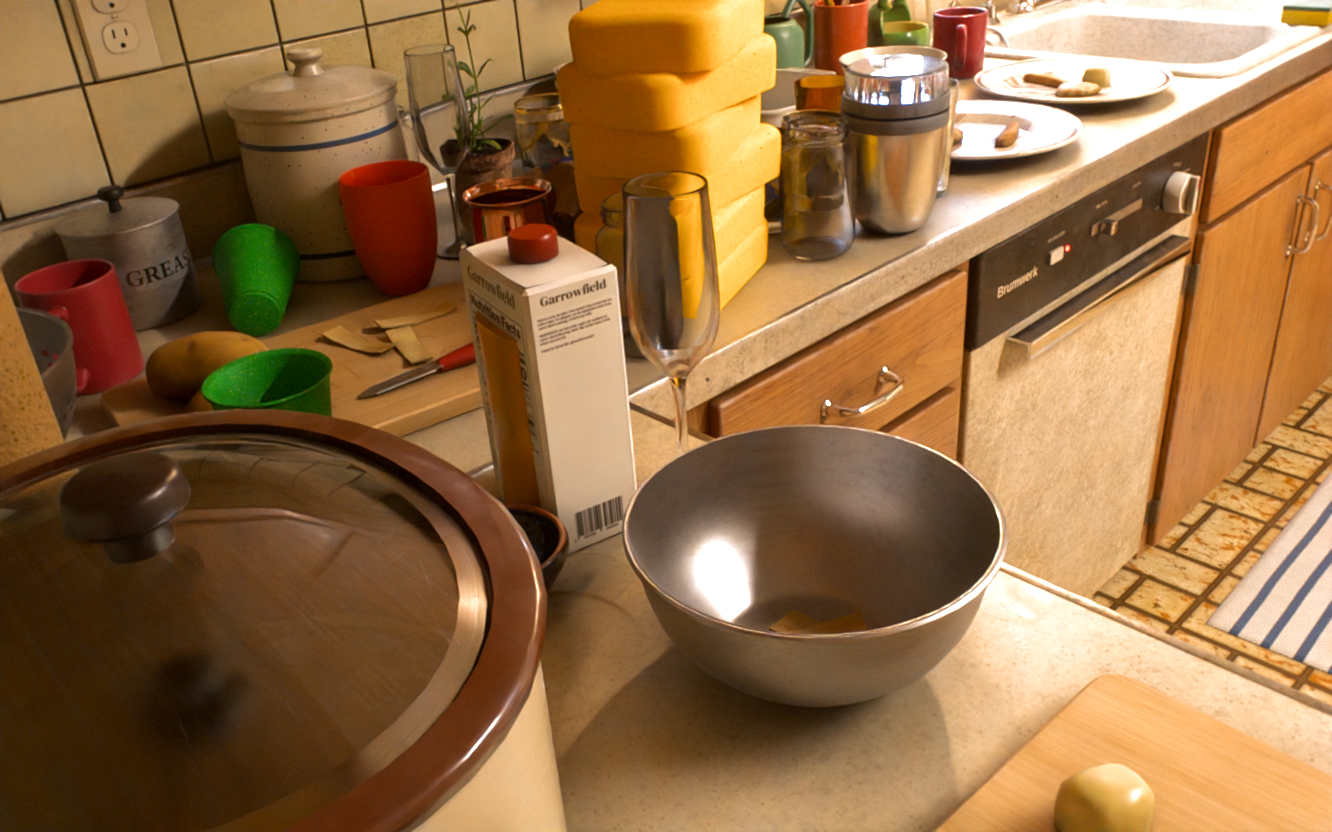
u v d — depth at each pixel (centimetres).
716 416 102.7
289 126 110.6
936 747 55.3
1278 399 223.7
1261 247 189.6
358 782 32.8
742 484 67.2
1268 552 211.1
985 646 61.4
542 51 151.0
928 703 57.9
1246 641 191.2
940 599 61.3
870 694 53.6
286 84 113.2
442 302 106.6
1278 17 190.4
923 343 123.1
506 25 145.9
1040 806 49.4
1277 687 56.9
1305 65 172.9
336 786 32.6
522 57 149.2
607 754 56.6
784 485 67.6
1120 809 45.8
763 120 142.6
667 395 93.5
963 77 174.5
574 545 71.7
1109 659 59.7
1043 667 59.6
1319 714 55.2
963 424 138.2
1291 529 216.7
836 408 112.6
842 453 66.5
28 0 108.1
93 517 37.6
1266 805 48.5
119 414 91.1
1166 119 146.9
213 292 119.0
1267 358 210.6
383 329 102.1
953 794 52.6
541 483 70.0
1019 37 200.9
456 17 140.6
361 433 51.2
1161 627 195.9
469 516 44.3
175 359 89.6
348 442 50.6
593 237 101.2
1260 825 47.6
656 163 96.3
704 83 94.8
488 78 146.5
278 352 78.2
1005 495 151.7
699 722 58.1
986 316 131.9
